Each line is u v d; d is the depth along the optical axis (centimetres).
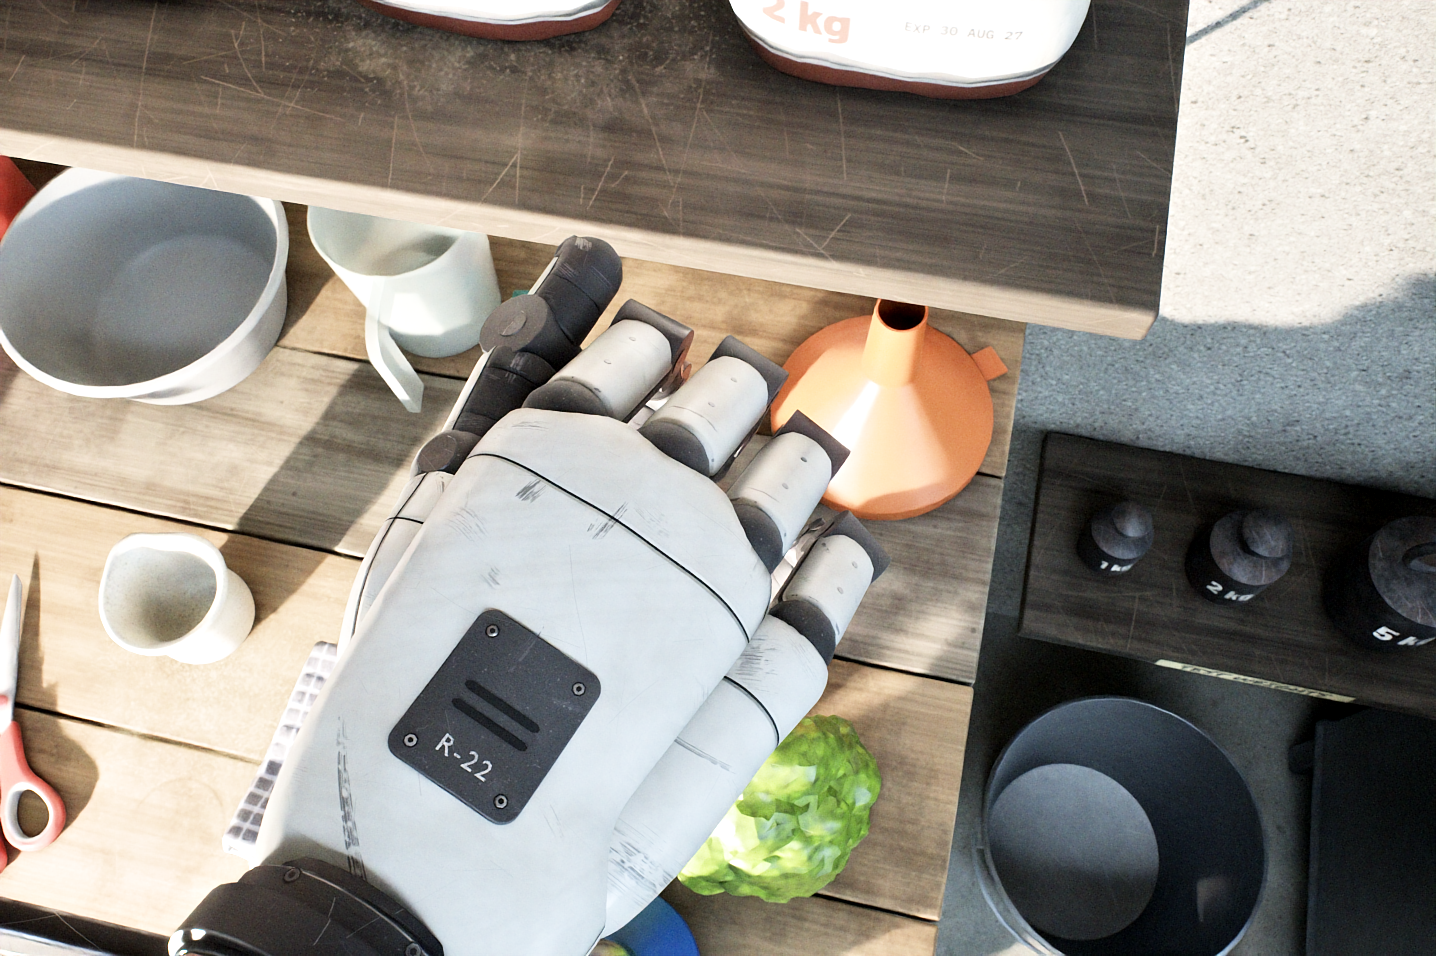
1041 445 113.9
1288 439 101.9
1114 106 48.5
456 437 32.8
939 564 81.9
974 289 45.9
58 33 53.7
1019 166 47.7
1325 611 101.9
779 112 49.5
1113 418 105.5
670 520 29.0
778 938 73.5
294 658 82.4
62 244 90.3
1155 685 161.3
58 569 86.1
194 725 81.1
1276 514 94.5
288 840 25.6
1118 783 155.7
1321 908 139.9
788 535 31.5
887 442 79.3
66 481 88.7
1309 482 106.4
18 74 53.0
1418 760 124.2
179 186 92.1
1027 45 45.4
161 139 51.0
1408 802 124.5
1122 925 149.2
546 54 51.4
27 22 54.1
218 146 50.7
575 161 49.2
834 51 47.8
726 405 33.3
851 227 47.1
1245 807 132.0
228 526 86.5
